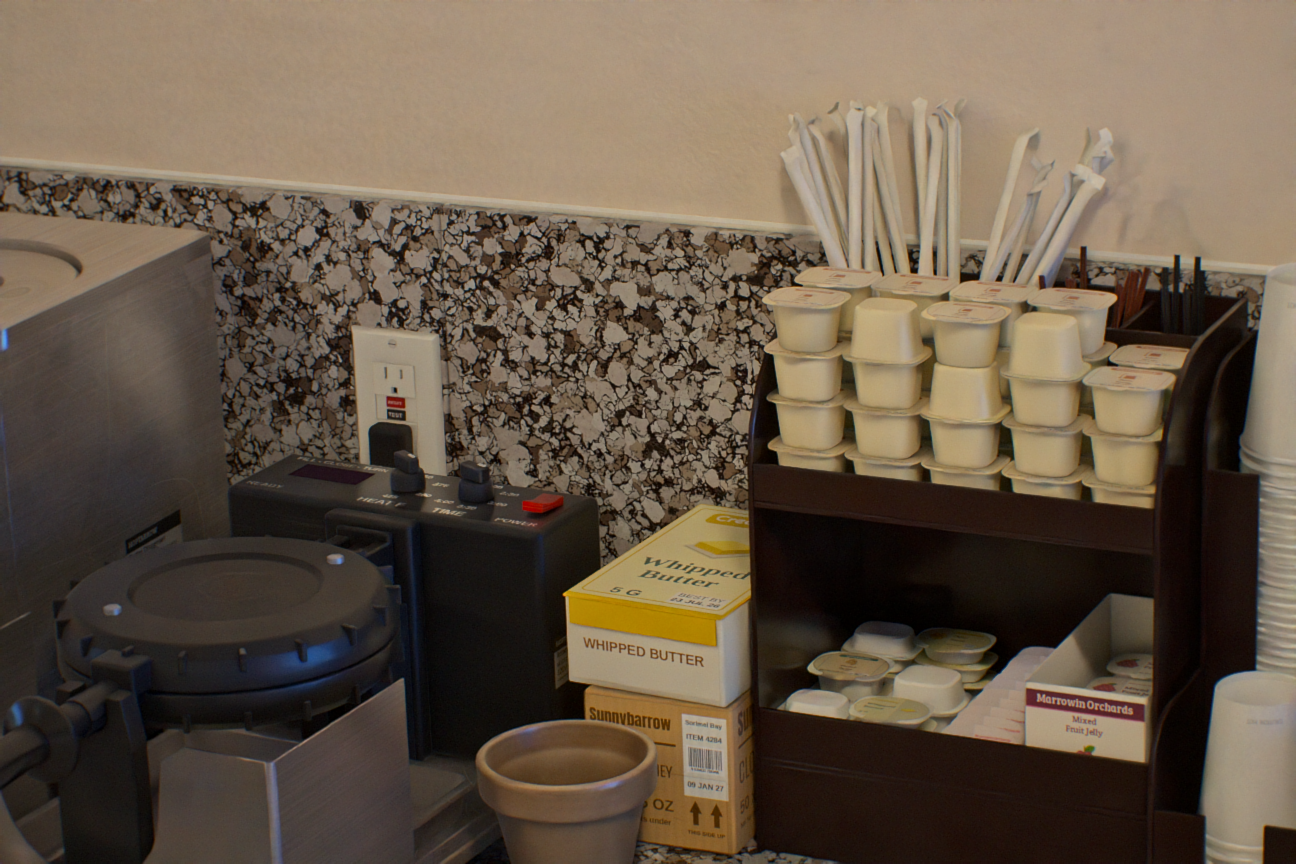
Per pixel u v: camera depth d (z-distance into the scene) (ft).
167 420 8.299
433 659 8.022
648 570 7.819
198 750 6.928
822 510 7.429
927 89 7.786
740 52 7.951
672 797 7.719
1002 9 7.658
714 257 8.058
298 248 8.526
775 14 7.888
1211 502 7.306
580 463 8.367
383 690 7.187
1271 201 7.527
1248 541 7.297
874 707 7.625
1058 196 7.729
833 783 7.610
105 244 8.285
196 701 7.185
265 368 8.668
